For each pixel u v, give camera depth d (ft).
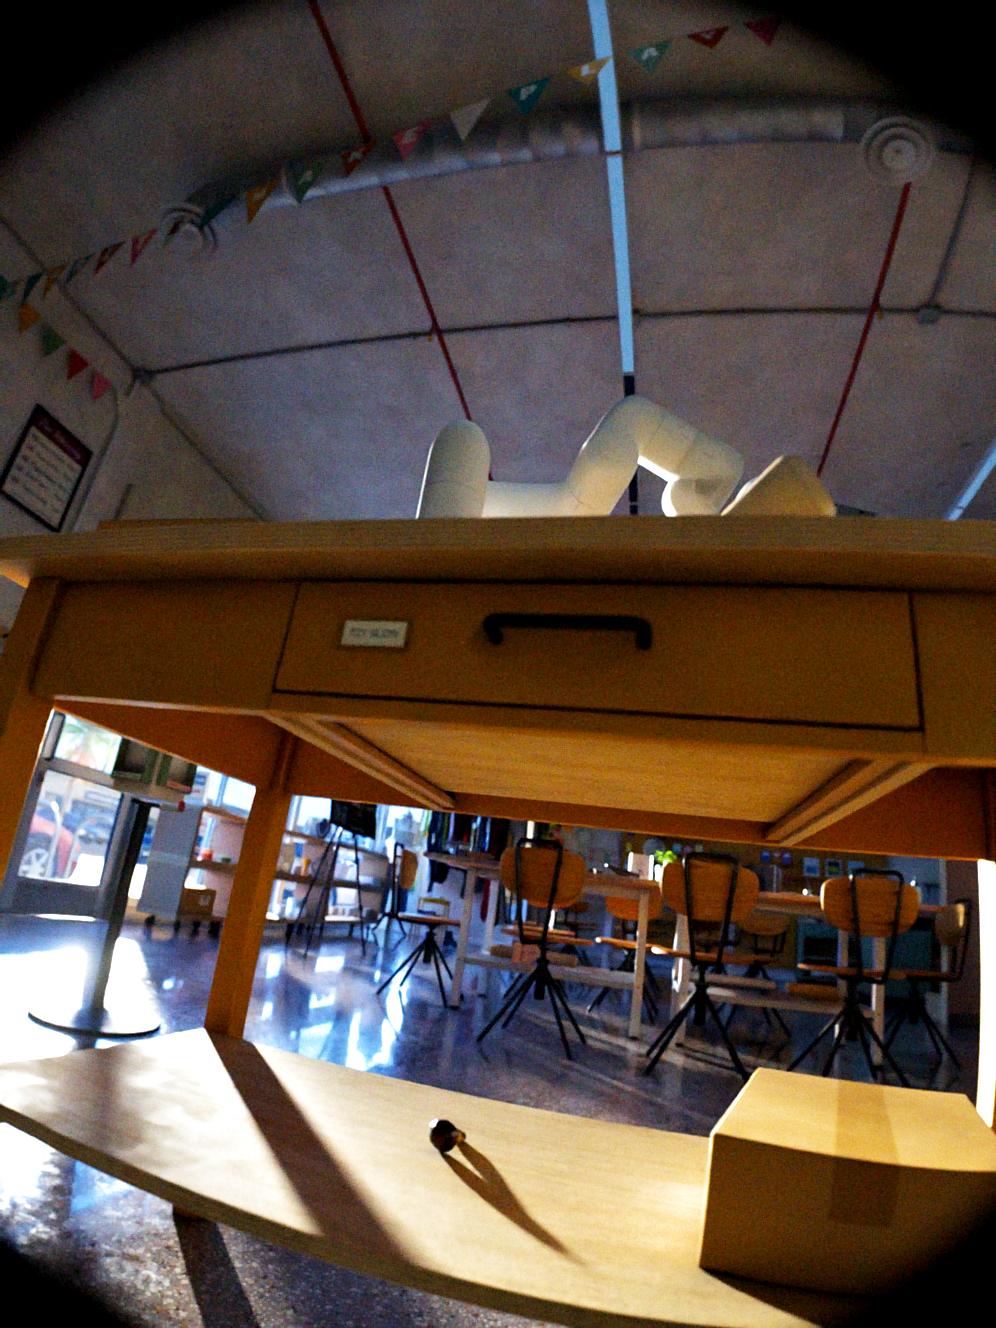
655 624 1.631
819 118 6.933
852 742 1.437
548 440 14.815
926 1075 8.619
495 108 8.147
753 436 13.690
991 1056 2.460
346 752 2.314
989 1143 1.468
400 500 17.946
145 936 13.123
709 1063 8.739
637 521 1.565
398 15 6.985
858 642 1.498
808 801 2.217
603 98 6.964
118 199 9.874
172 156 9.111
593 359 12.383
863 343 10.531
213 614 1.989
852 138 7.063
